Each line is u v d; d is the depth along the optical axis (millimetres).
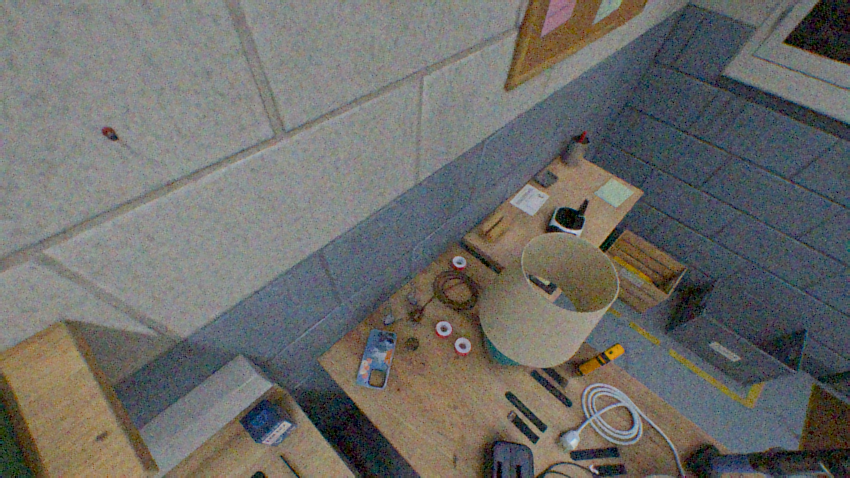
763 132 1405
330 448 709
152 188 298
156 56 244
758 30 1323
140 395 451
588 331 548
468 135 671
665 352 1885
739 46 1304
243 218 391
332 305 702
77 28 208
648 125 1684
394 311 898
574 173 1275
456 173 743
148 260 337
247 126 326
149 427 490
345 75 371
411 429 740
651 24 1135
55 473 244
